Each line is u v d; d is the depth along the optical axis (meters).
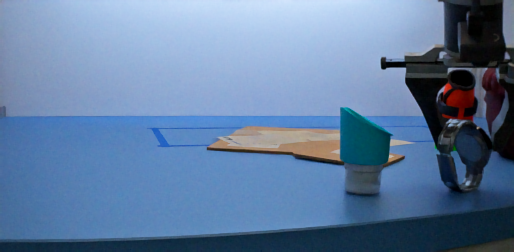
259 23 1.228
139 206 0.388
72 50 1.110
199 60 1.197
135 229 0.330
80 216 0.352
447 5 0.400
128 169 0.534
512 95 0.413
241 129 0.905
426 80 0.438
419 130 1.006
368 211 0.389
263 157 0.638
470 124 0.446
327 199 0.427
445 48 0.423
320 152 0.643
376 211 0.389
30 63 1.085
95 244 0.305
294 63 1.265
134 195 0.423
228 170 0.547
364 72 1.324
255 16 1.223
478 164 0.463
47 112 1.109
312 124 1.076
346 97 1.316
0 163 0.533
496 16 0.381
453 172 0.437
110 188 0.444
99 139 0.759
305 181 0.499
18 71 1.079
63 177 0.479
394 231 0.367
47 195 0.406
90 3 1.109
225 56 1.213
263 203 0.411
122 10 1.132
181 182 0.481
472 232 0.391
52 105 1.111
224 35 1.207
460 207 0.398
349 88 1.316
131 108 1.164
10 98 1.080
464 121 0.439
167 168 0.548
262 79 1.246
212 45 1.201
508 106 0.421
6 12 1.055
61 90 1.113
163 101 1.184
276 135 0.830
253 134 0.840
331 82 1.299
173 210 0.381
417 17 1.354
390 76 1.348
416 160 0.635
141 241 0.314
